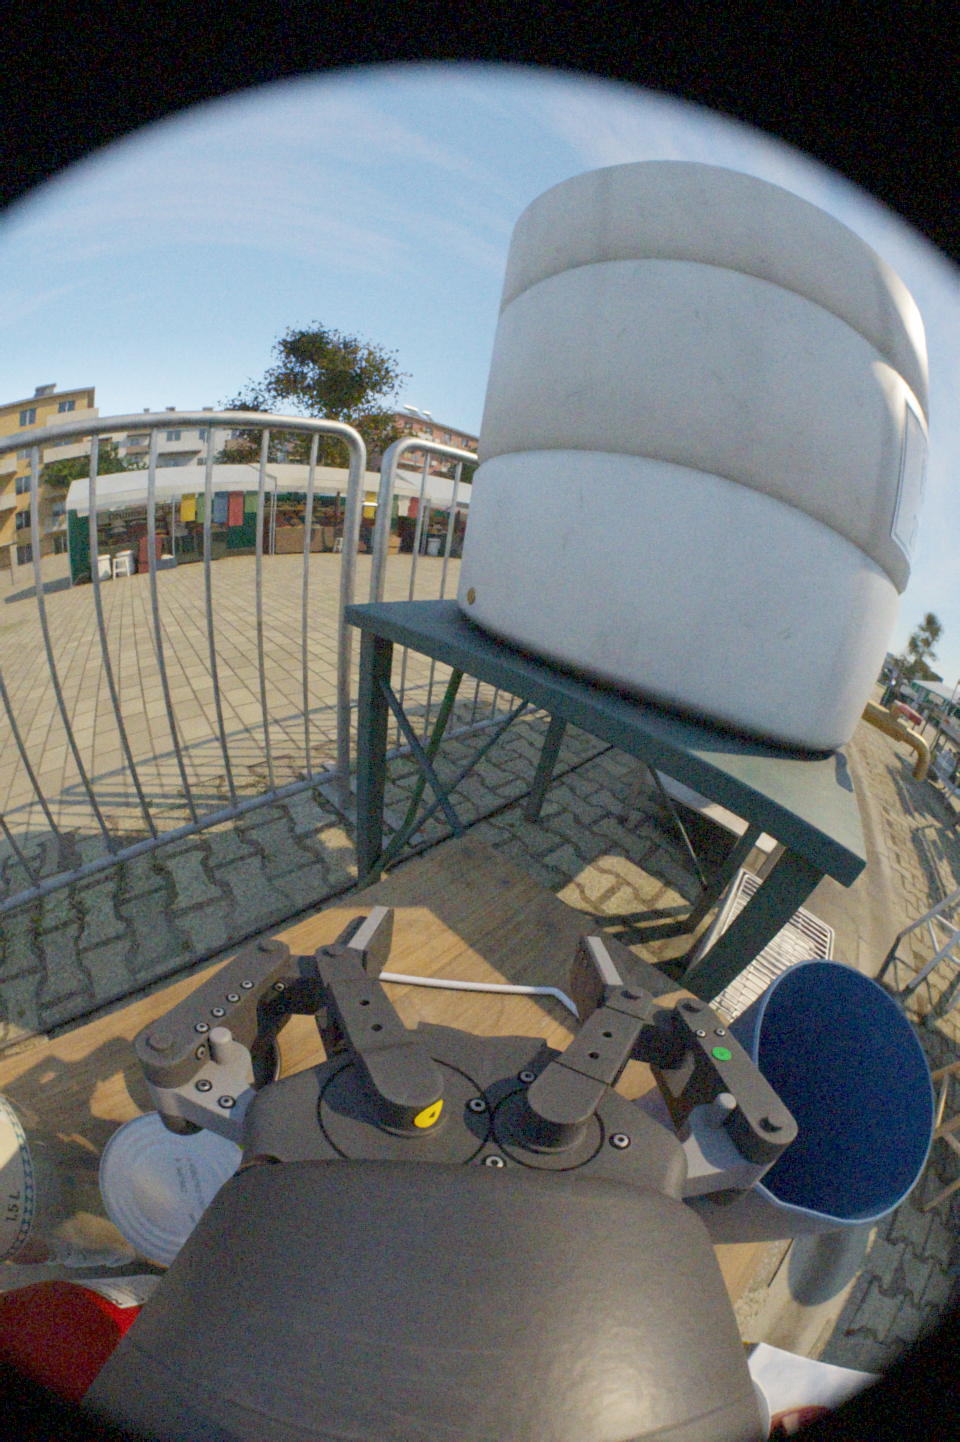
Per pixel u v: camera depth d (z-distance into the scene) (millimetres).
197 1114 57
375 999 87
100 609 566
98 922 804
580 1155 52
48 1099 149
